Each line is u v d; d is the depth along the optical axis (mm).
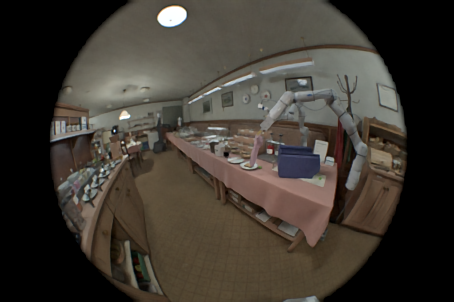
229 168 1052
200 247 803
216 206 1452
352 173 401
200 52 1463
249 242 860
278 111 615
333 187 496
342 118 419
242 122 2688
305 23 445
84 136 506
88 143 603
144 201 1384
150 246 664
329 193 458
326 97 439
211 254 730
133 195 934
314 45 818
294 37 826
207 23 723
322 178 629
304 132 1139
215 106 3497
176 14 399
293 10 310
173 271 463
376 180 308
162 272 411
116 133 3361
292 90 1522
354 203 531
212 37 1056
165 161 3230
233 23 753
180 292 253
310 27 474
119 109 3540
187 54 1448
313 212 448
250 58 1782
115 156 884
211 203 1515
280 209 650
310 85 1235
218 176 1268
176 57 1459
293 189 591
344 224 593
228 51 1517
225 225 1117
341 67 674
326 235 628
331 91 408
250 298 240
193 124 4982
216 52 1531
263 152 1295
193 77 2718
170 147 5065
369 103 490
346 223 543
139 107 4276
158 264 485
